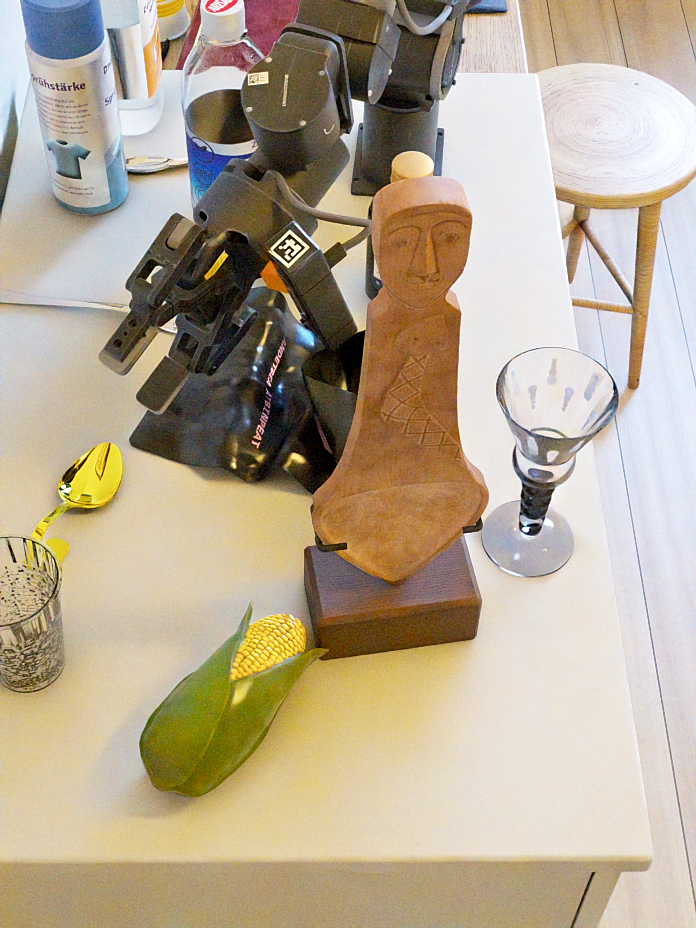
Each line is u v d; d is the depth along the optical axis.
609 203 1.977
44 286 1.151
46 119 1.131
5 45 1.295
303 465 1.023
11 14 1.320
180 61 1.561
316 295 0.914
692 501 2.218
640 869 0.871
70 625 0.954
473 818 0.874
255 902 0.929
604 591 0.979
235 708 0.856
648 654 2.046
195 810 0.874
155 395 0.973
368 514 0.885
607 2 3.045
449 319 0.728
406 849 0.861
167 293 0.895
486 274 1.170
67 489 1.018
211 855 0.856
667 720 1.981
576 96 2.104
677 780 1.924
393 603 0.913
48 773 0.887
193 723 0.844
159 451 1.045
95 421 1.065
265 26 1.604
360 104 1.304
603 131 2.055
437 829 0.869
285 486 1.030
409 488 0.871
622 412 2.329
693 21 3.008
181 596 0.970
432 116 1.180
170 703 0.862
